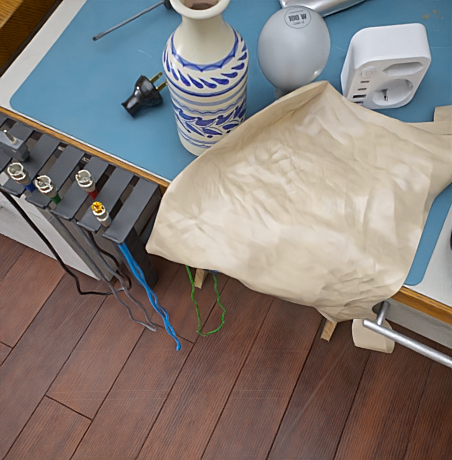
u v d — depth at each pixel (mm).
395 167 483
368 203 477
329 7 576
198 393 1136
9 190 506
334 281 478
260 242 482
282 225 479
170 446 1095
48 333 1198
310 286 487
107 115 541
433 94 543
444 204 491
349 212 477
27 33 631
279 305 1213
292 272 486
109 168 534
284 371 1152
